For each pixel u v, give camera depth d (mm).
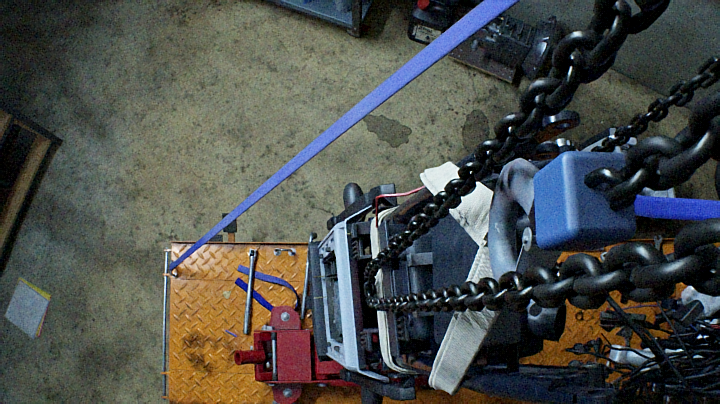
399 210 733
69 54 2656
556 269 678
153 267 2417
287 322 1752
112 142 2545
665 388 902
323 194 2485
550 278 196
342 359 1041
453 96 2583
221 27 2671
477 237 364
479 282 283
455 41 467
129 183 2501
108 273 2411
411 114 2564
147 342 2345
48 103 2597
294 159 806
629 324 912
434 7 2379
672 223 2448
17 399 2273
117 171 2514
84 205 2479
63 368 2312
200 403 1771
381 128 2550
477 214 378
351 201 1356
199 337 1819
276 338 1679
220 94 2591
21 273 2408
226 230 2216
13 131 2439
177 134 2550
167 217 2466
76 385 2296
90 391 2292
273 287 1855
